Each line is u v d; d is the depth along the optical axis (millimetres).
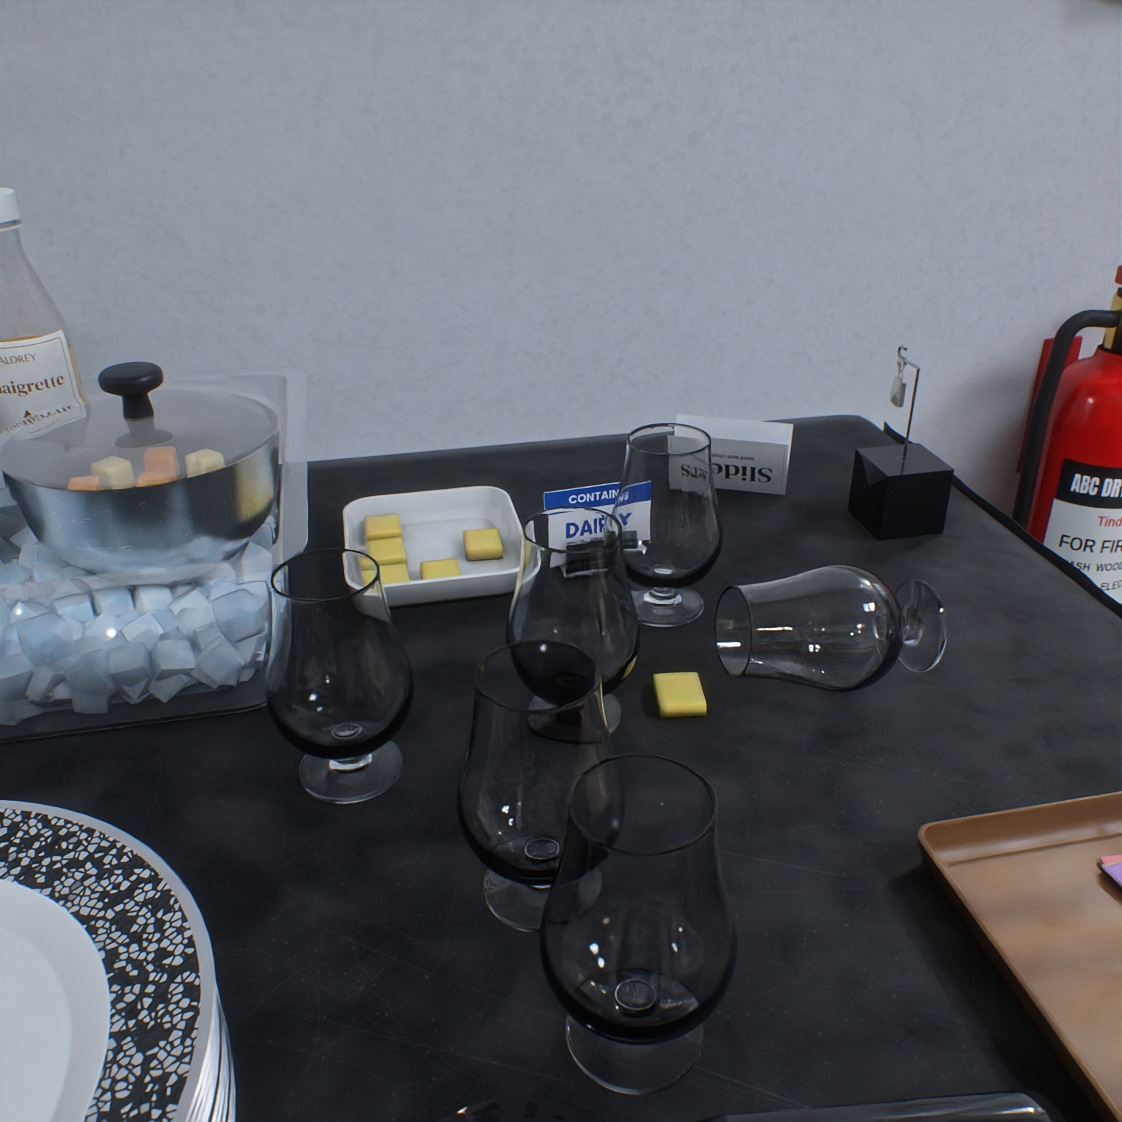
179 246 826
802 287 948
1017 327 1012
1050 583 705
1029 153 933
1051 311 1011
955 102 898
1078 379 949
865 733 567
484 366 922
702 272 922
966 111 904
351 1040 406
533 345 922
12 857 406
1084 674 612
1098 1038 400
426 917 459
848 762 546
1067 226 973
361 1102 384
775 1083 389
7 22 735
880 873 479
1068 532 985
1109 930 445
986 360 1022
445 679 614
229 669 581
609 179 869
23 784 537
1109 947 437
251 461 617
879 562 731
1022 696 594
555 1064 396
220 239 830
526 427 957
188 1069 321
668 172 876
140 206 807
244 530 635
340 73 792
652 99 847
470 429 946
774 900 465
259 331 869
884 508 746
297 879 479
